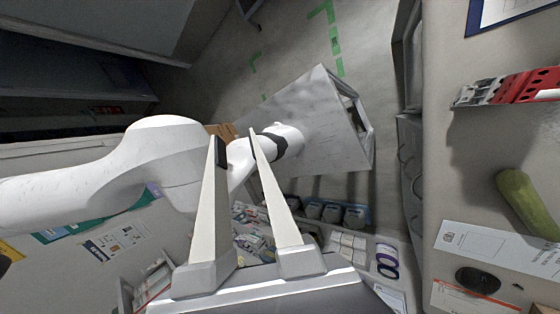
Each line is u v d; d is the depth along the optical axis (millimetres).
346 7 818
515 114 221
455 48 222
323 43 954
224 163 93
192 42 1407
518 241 288
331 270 50
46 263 913
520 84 151
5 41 1633
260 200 2452
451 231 345
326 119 380
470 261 355
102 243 1096
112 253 1131
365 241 1000
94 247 1065
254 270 62
